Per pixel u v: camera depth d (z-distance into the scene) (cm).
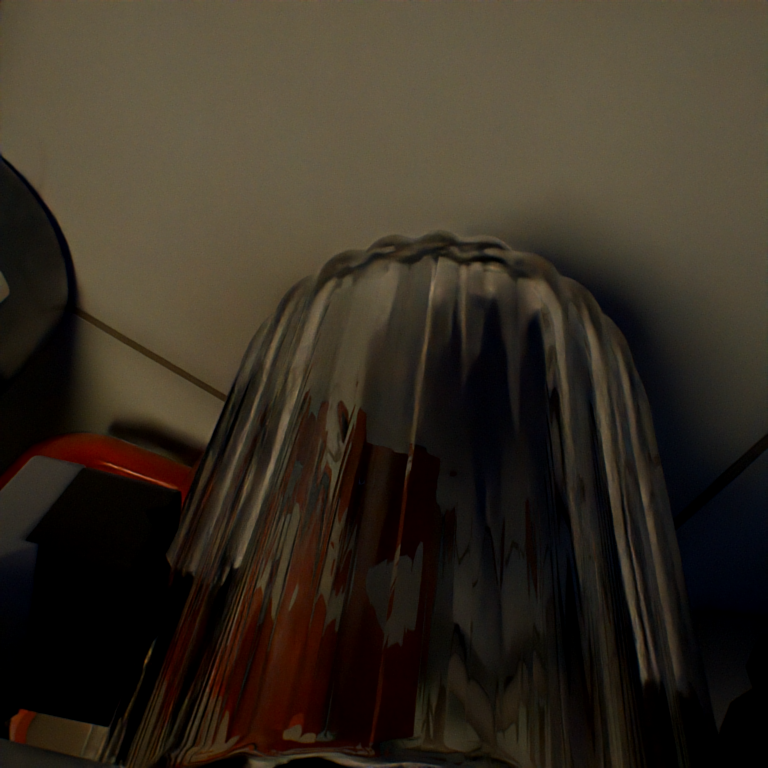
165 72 23.5
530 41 20.6
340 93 22.5
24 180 26.6
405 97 22.1
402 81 21.9
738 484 25.4
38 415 32.0
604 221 22.4
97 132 25.0
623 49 20.1
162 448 31.1
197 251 26.3
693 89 20.1
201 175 24.8
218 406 29.3
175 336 28.2
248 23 22.2
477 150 22.3
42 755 5.8
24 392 31.5
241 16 22.1
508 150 22.1
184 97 23.7
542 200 22.5
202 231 25.8
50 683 9.5
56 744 25.4
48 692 9.6
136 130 24.7
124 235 26.7
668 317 23.3
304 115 23.1
